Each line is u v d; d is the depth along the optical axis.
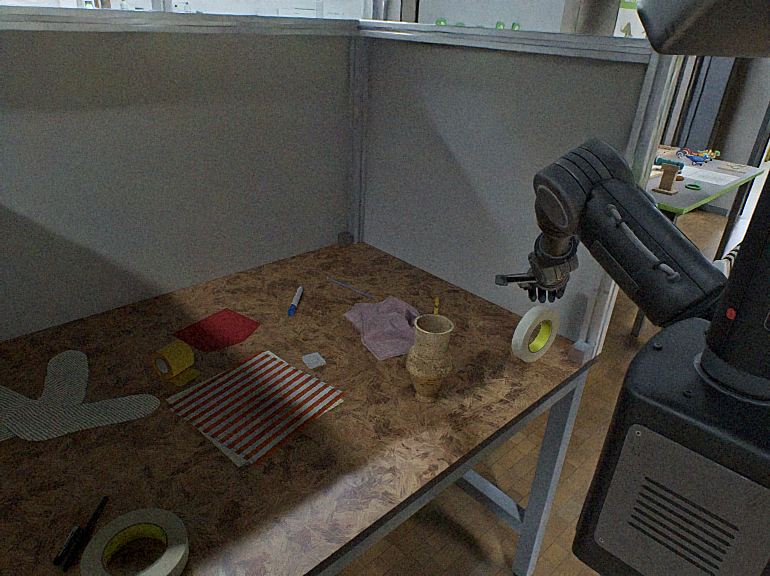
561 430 1.306
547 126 1.175
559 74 1.122
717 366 0.390
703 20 0.301
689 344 0.442
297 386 1.073
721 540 0.368
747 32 0.317
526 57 1.166
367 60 1.514
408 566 1.608
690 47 0.321
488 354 1.211
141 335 1.214
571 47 1.057
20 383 1.044
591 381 2.485
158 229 1.316
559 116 1.148
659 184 2.710
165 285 1.384
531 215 1.268
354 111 1.565
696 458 0.364
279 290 1.438
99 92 1.121
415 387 1.032
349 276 1.534
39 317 1.201
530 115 1.197
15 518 0.775
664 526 0.396
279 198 1.528
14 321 1.169
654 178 2.950
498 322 1.341
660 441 0.379
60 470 0.857
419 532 1.716
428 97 1.398
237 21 1.224
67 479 0.842
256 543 0.757
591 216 0.595
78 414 0.967
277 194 1.518
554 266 0.867
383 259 1.652
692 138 4.634
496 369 1.161
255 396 1.039
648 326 2.967
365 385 1.089
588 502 0.448
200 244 1.410
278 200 1.528
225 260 1.480
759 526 0.348
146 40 1.146
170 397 1.026
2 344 1.157
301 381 1.088
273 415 0.993
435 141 1.422
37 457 0.879
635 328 2.848
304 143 1.518
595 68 1.065
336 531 0.781
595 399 2.367
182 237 1.368
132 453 0.896
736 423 0.356
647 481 0.395
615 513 0.423
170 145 1.262
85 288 1.247
